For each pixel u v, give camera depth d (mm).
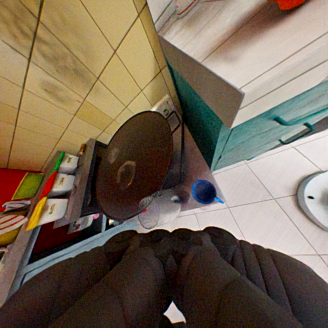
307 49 66
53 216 383
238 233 620
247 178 682
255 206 615
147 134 339
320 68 78
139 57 344
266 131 238
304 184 516
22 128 447
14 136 469
